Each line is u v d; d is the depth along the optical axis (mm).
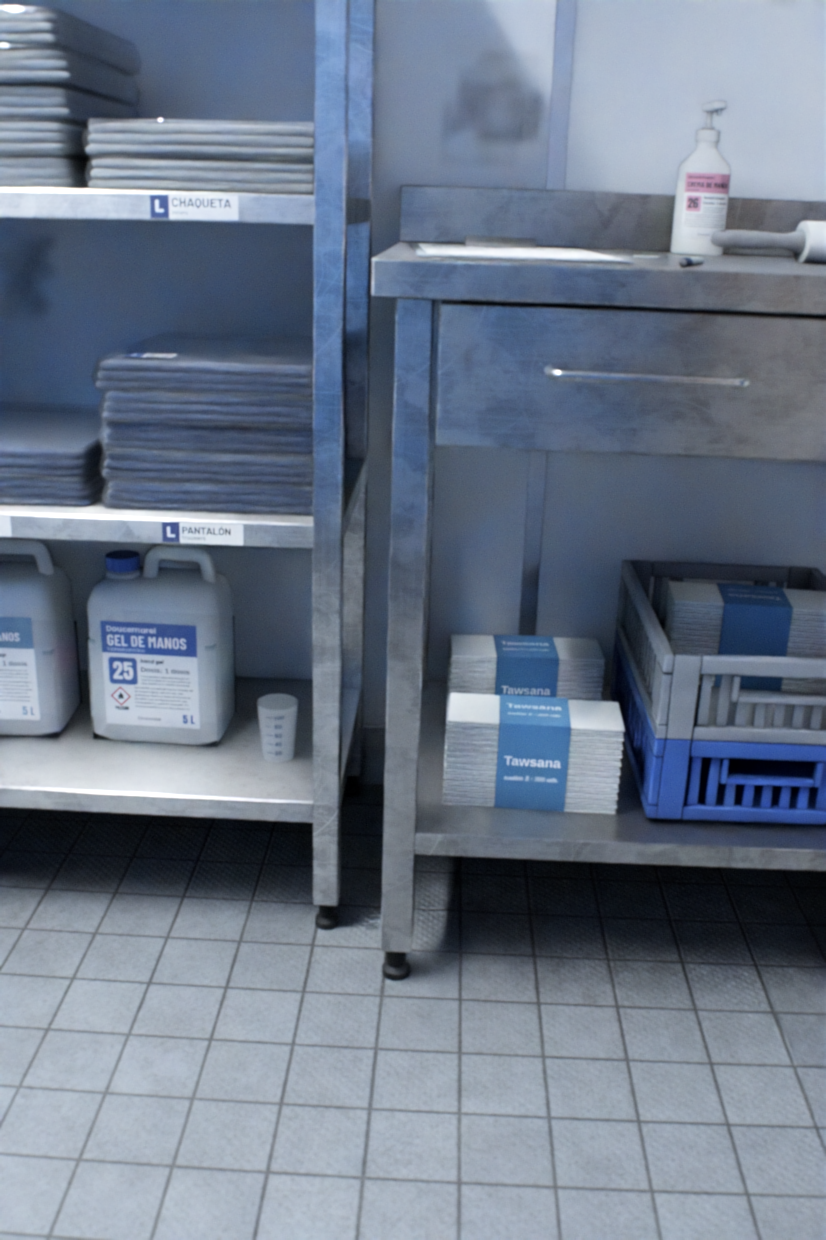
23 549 1647
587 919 1648
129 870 1730
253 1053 1364
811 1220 1150
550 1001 1473
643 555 1866
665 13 1602
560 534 1860
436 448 1821
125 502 1447
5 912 1615
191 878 1716
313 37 1630
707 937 1613
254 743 1698
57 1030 1388
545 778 1478
